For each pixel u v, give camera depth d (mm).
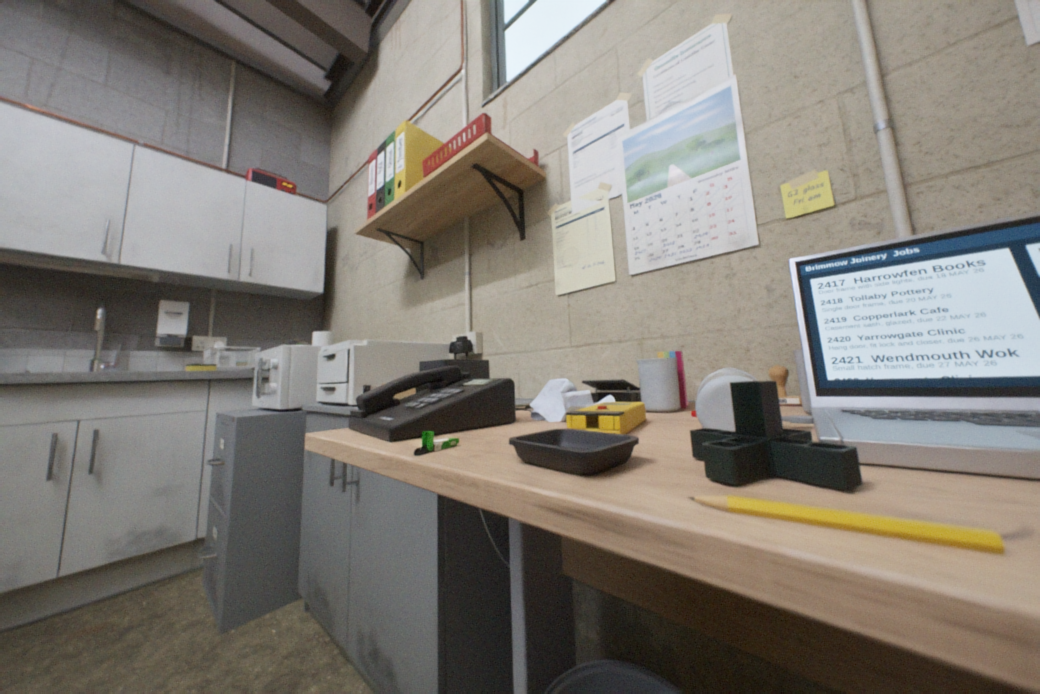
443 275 1530
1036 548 131
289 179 2448
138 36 1956
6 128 1417
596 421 421
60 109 1715
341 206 2436
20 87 1633
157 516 1432
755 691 690
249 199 2011
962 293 392
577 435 325
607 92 1032
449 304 1483
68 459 1284
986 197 545
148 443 1437
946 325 390
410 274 1723
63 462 1275
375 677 833
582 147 1075
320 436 488
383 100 2100
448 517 739
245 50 2340
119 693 922
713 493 203
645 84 949
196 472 1533
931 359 387
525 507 228
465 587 750
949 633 109
